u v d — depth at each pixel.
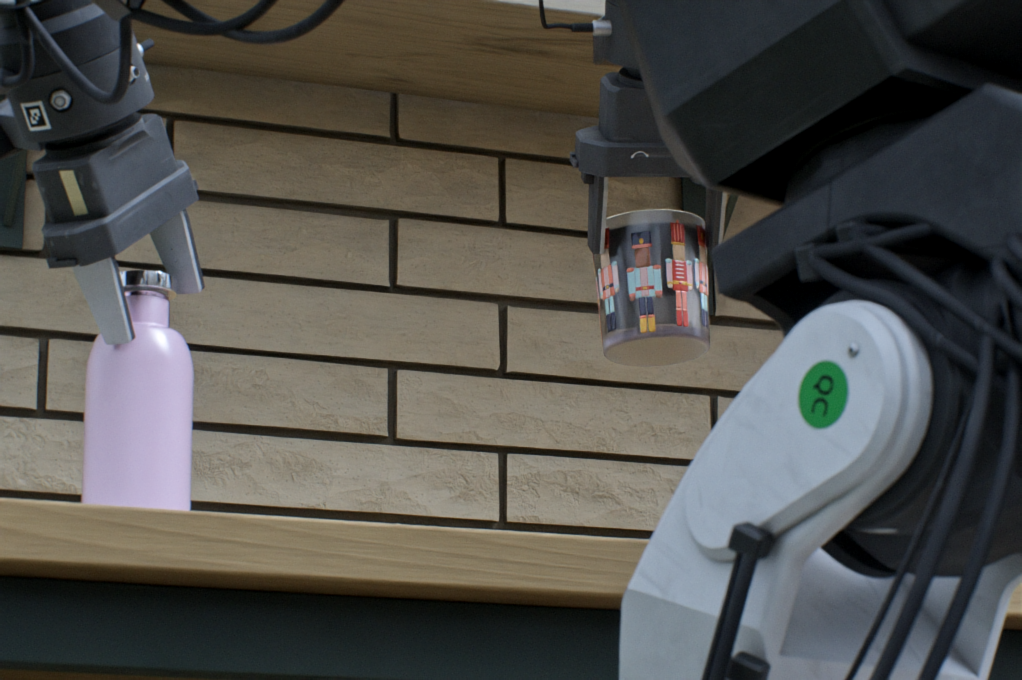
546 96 2.389
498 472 2.347
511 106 2.414
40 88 1.646
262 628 1.562
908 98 1.222
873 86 1.223
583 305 2.416
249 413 2.265
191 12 1.432
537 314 2.386
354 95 2.372
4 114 1.716
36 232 2.234
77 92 1.646
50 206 1.685
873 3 1.173
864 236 1.182
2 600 1.510
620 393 2.397
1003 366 1.127
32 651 1.509
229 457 2.249
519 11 2.187
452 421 2.330
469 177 2.393
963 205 1.149
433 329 2.346
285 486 2.262
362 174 2.356
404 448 2.309
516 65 2.311
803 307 1.275
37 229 2.235
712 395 2.442
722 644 1.167
